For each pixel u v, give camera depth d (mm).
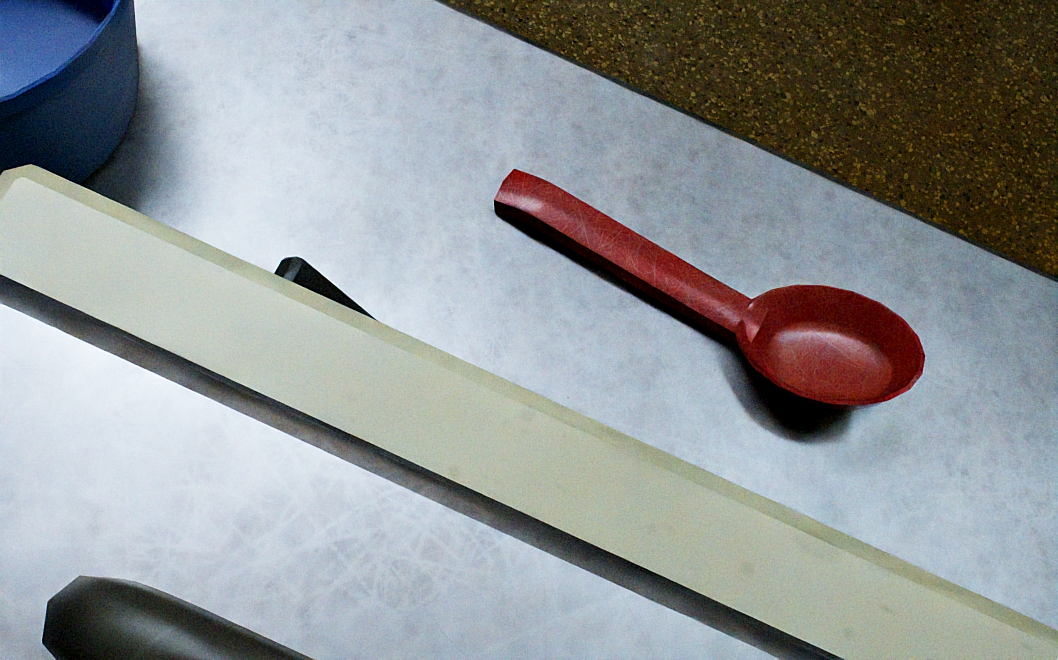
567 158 448
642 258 427
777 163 460
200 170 426
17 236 284
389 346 288
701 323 428
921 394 437
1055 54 1518
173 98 433
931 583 289
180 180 423
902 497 422
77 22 433
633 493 285
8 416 160
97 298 282
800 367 427
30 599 153
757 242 448
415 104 446
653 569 279
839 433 427
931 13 1512
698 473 290
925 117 1458
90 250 286
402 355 288
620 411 418
